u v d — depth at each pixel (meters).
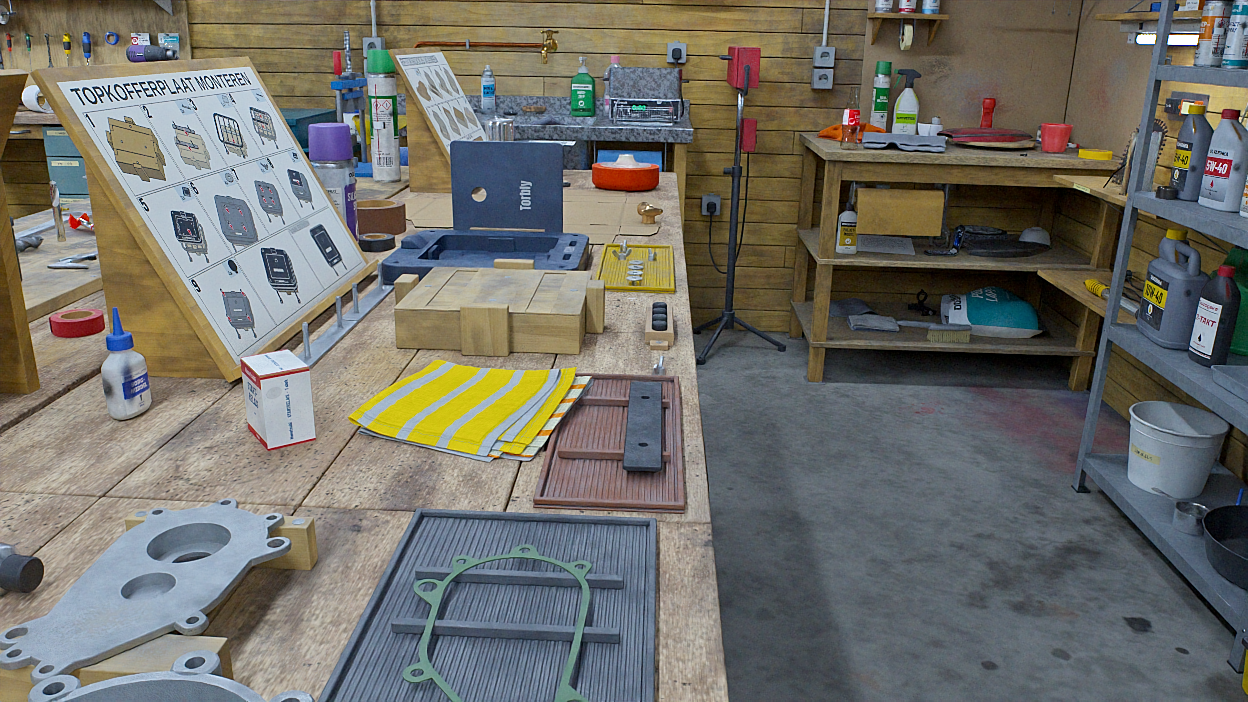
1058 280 3.090
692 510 0.680
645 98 3.465
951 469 2.781
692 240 3.942
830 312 3.774
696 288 4.008
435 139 1.962
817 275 3.343
